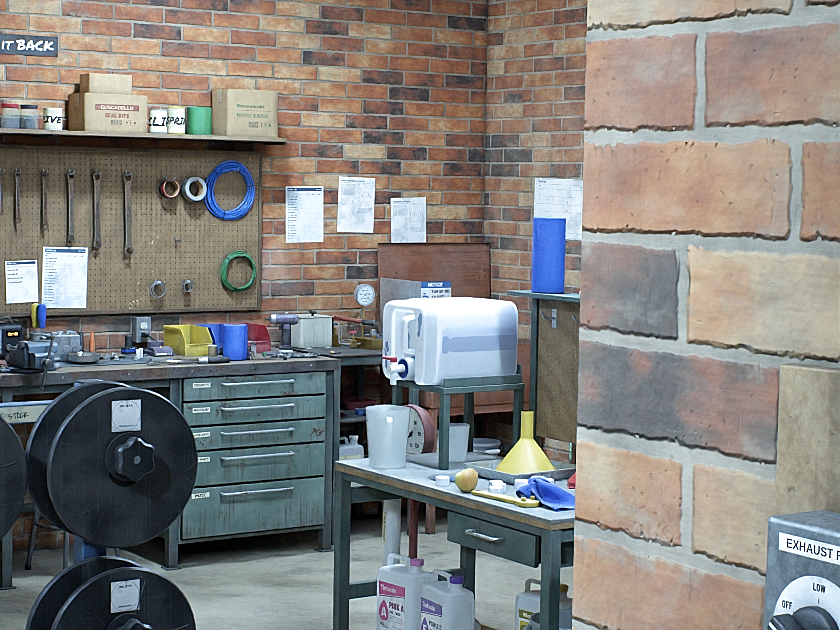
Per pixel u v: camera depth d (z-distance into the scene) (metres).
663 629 1.293
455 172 9.243
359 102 8.885
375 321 8.396
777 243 1.186
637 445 1.312
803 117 1.163
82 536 2.571
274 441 7.954
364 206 8.944
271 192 8.642
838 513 1.126
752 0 1.200
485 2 9.270
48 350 7.219
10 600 7.126
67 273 8.052
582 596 1.371
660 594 1.295
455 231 9.270
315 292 8.823
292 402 7.992
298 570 7.770
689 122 1.255
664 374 1.284
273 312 8.697
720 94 1.228
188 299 8.405
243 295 8.568
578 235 8.701
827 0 1.143
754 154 1.202
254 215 8.570
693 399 1.259
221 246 8.482
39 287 7.985
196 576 7.616
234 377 7.817
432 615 5.494
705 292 1.246
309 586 7.467
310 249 8.788
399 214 9.066
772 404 1.194
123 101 7.934
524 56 9.033
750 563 1.216
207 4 8.376
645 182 1.296
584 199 1.356
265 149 8.606
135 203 8.217
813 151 1.157
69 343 7.748
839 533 1.061
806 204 1.163
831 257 1.146
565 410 5.609
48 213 7.985
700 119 1.246
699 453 1.256
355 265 8.942
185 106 8.351
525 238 9.067
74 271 8.070
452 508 5.230
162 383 7.657
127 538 2.611
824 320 1.153
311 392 8.044
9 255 7.895
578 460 1.370
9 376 7.228
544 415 5.701
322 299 8.848
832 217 1.145
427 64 9.096
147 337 8.237
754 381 1.208
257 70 8.551
